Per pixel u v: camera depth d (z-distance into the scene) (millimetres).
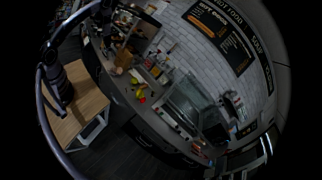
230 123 840
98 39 749
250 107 621
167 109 685
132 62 910
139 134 781
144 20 587
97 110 377
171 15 773
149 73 967
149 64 938
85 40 693
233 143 905
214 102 732
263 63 345
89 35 708
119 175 472
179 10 698
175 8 703
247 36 397
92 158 426
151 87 854
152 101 756
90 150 501
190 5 603
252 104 593
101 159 520
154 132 610
